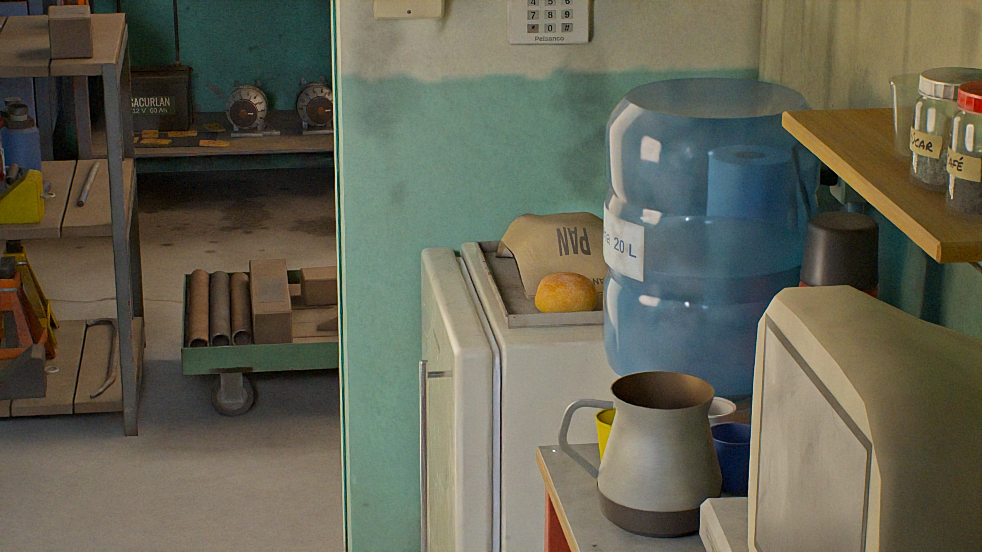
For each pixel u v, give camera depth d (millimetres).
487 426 2655
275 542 3946
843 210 2658
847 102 2623
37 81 5875
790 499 1633
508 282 2862
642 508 2136
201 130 6279
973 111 1827
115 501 4128
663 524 2138
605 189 3082
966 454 1411
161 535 3975
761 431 1717
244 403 4569
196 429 4497
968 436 1421
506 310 2694
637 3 2993
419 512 3216
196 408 4617
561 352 2634
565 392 2653
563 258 2840
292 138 6186
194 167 6611
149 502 4124
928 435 1415
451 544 2766
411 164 3026
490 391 2641
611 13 2993
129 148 4832
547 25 2957
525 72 3004
